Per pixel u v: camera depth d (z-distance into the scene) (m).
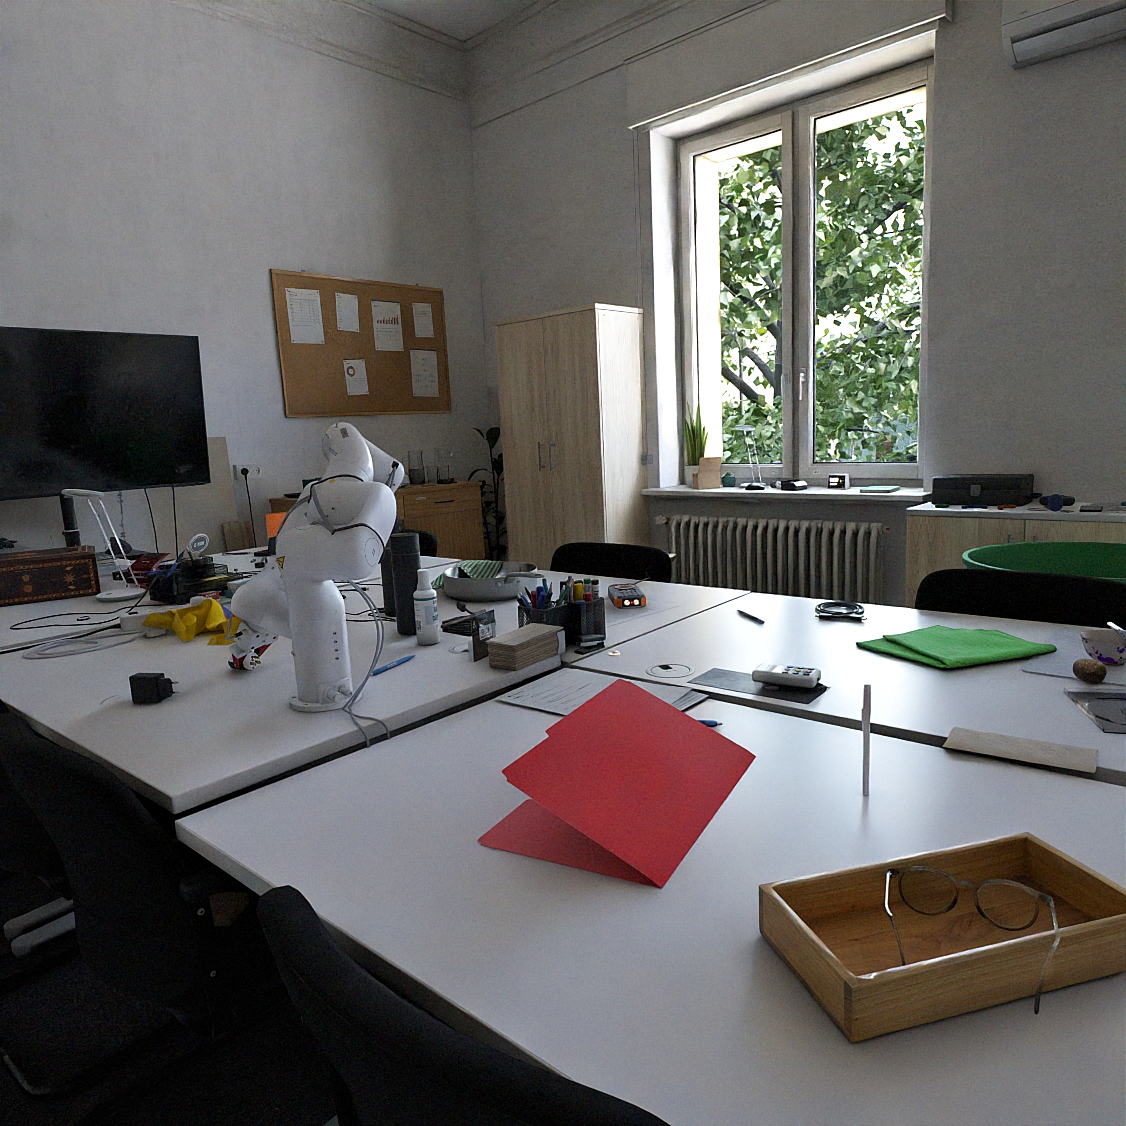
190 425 3.768
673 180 4.660
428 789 1.128
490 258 5.437
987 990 0.659
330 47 4.583
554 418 4.692
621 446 4.622
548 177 4.997
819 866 0.888
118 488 3.580
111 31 3.771
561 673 1.610
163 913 1.107
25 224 3.580
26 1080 1.550
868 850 0.915
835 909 0.781
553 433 4.716
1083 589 1.805
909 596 3.478
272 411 4.498
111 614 2.268
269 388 4.475
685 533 4.579
